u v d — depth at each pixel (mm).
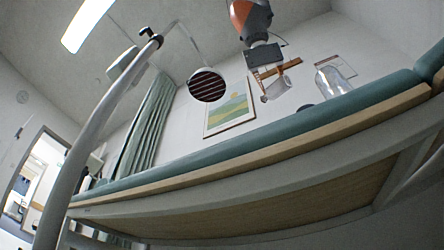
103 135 3314
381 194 372
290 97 1176
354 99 197
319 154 210
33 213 2636
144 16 1706
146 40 1938
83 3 1442
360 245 483
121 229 817
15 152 1701
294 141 222
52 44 1748
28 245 1272
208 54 2116
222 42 1996
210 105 1645
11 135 1687
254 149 255
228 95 1581
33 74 2052
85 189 1953
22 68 1906
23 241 1307
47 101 2483
